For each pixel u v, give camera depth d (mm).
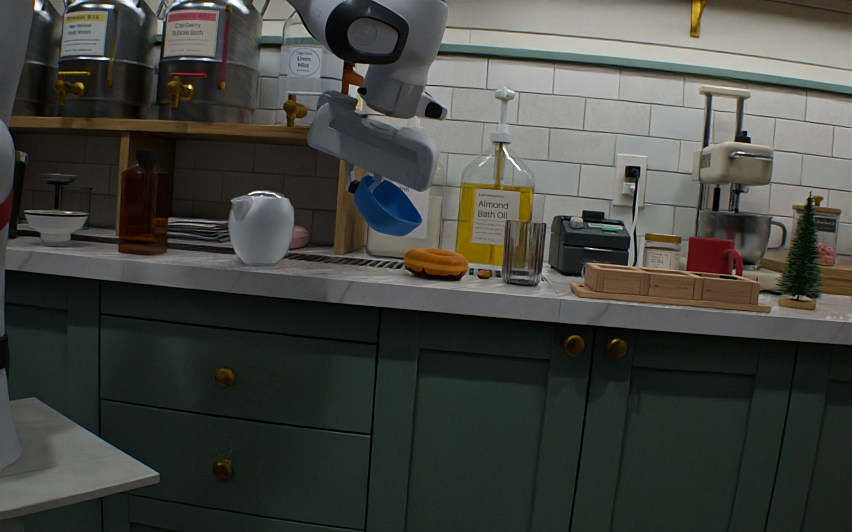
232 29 1458
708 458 1083
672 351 1068
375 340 1108
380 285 1064
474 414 1112
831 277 1413
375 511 1132
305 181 1701
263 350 1126
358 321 1108
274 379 1128
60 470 748
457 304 1056
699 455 1084
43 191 1766
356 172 1522
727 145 1338
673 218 1631
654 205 1631
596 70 1617
